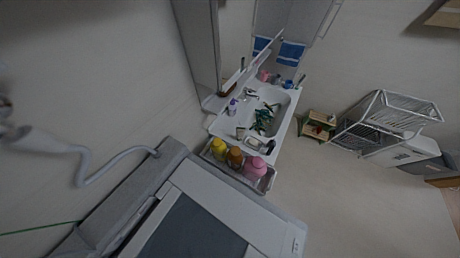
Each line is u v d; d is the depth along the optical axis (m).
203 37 0.327
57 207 0.282
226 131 0.840
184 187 0.416
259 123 1.041
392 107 1.016
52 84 0.204
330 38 1.111
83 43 0.213
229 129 0.850
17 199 0.224
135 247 0.330
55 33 0.186
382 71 1.093
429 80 0.993
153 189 0.395
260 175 0.546
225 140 0.798
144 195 0.368
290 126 1.838
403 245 1.076
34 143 0.169
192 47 0.371
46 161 0.235
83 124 0.259
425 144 1.149
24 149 0.166
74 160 0.272
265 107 1.152
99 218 0.323
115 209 0.335
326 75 1.334
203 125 0.742
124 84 0.293
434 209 1.228
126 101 0.313
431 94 1.043
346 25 1.008
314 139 1.705
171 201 0.393
